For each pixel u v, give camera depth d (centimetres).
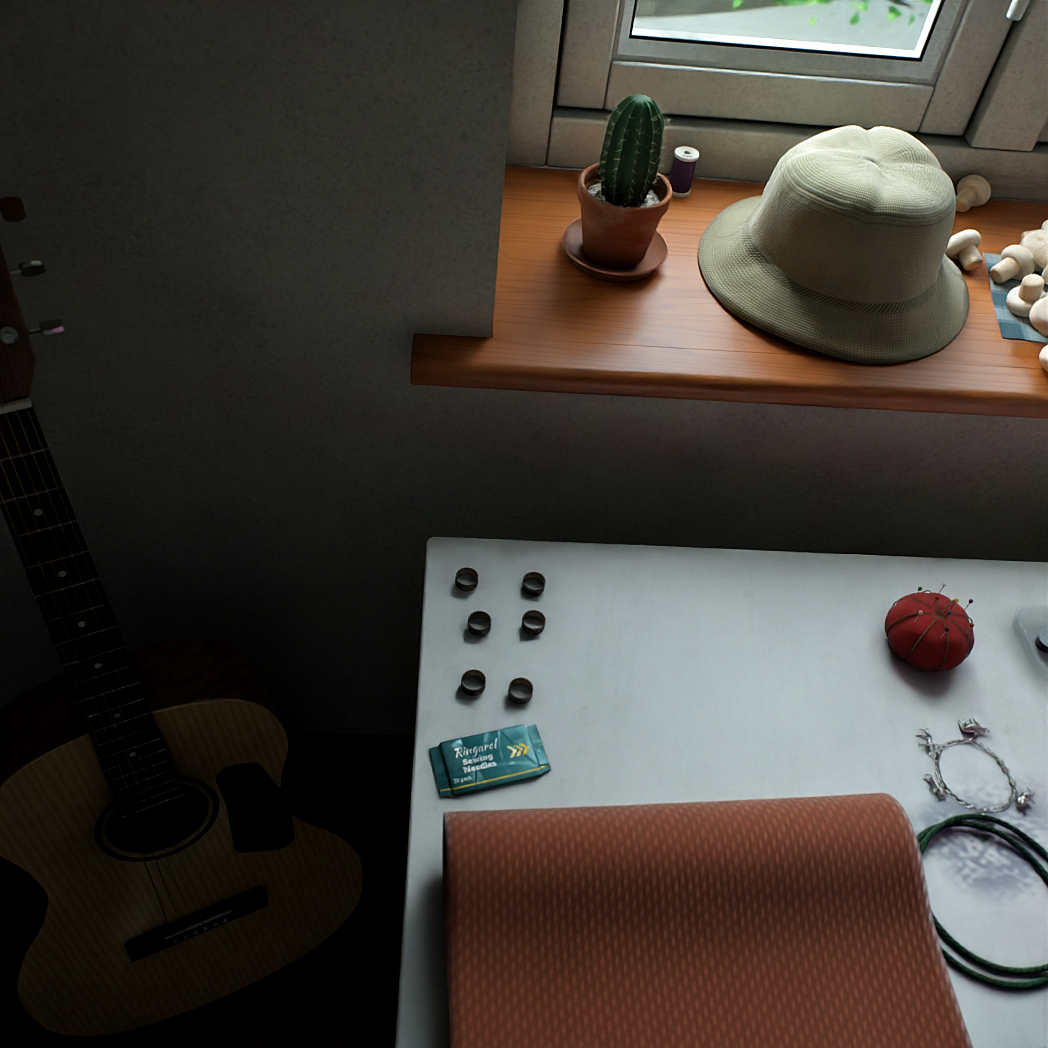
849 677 84.3
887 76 105.8
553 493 106.0
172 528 109.3
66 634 83.0
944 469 104.2
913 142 94.4
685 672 83.3
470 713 79.0
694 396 90.0
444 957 66.7
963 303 98.5
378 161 77.3
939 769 79.3
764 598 89.1
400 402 96.0
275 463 102.0
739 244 98.6
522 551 90.3
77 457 100.9
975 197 110.6
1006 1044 66.1
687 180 107.6
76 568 80.1
